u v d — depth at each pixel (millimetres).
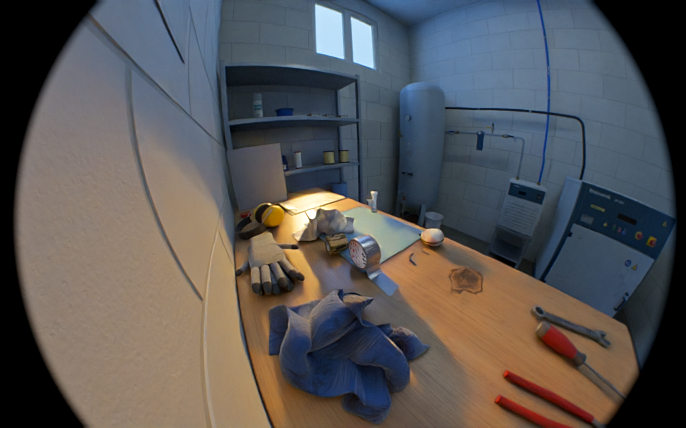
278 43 1002
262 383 152
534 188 984
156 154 102
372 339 177
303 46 1129
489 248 1502
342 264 393
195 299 125
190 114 221
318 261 407
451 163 2032
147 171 86
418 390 141
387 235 502
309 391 133
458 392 125
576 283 587
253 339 213
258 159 754
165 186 119
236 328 207
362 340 186
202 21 195
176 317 82
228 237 442
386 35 1507
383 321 247
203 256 192
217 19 443
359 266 370
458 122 1740
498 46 895
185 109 187
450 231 2214
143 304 54
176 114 149
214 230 297
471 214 1985
